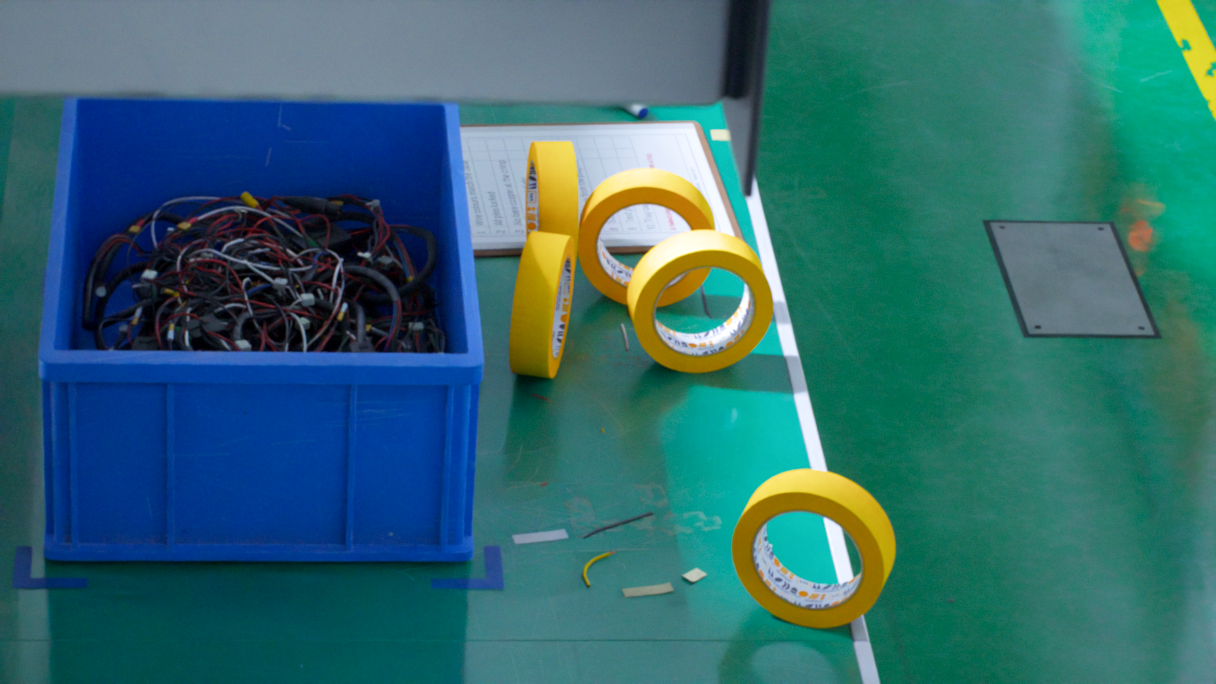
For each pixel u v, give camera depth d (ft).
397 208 9.148
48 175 9.701
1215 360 14.449
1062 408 14.053
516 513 8.447
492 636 8.018
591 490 8.552
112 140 8.972
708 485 8.605
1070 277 14.942
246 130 8.992
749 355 9.135
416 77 2.057
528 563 8.273
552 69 2.063
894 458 13.660
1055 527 13.325
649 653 8.002
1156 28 17.080
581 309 9.277
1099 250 15.158
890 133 15.962
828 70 16.460
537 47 2.055
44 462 8.065
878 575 8.001
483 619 8.072
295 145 9.027
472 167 9.869
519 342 8.783
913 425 13.873
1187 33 17.049
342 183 9.096
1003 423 13.929
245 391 7.967
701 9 2.051
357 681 7.841
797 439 8.808
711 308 9.325
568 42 2.055
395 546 8.214
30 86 2.038
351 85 2.056
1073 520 13.374
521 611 8.108
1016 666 12.553
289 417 8.013
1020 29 16.969
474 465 8.174
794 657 8.026
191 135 8.985
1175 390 14.227
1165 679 12.544
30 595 8.035
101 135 8.962
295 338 8.644
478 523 8.400
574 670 7.929
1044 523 13.344
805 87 16.296
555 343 9.009
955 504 13.414
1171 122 16.241
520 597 8.155
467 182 9.793
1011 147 15.924
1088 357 14.402
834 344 14.358
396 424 8.049
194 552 8.149
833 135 15.909
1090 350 14.451
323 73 2.051
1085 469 13.683
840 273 14.853
